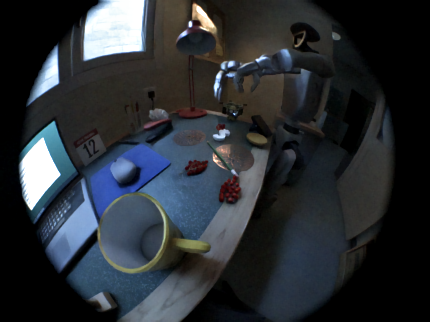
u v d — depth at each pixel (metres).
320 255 0.365
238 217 0.168
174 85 0.624
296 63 0.144
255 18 0.491
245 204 0.188
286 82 0.338
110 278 0.053
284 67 0.176
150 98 0.514
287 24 0.365
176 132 0.422
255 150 0.326
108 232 0.067
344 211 0.546
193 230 0.151
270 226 0.740
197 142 0.359
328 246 0.387
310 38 0.131
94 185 0.193
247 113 1.330
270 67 0.274
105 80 0.268
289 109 0.368
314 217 0.692
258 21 0.507
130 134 0.429
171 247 0.071
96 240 0.096
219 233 0.147
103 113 0.331
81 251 0.059
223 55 0.882
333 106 1.755
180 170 0.258
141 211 0.116
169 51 0.452
